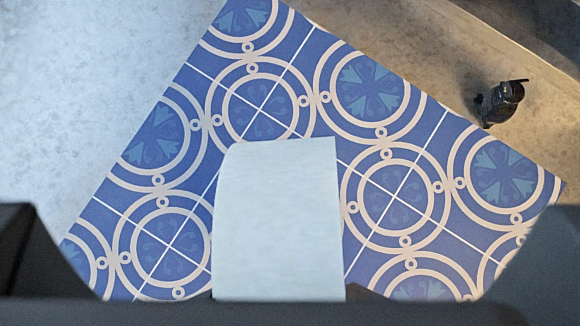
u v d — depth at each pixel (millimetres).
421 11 377
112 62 364
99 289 345
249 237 116
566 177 369
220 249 116
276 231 116
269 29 367
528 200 362
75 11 366
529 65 369
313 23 369
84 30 365
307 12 373
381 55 372
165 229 350
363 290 125
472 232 359
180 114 359
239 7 368
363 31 373
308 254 114
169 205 352
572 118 373
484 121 352
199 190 354
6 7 365
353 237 355
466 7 355
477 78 373
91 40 365
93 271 346
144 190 352
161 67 365
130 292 345
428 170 362
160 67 365
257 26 367
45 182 354
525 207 362
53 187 354
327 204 118
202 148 357
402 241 356
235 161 133
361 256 354
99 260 347
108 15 367
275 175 126
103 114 360
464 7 355
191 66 362
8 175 353
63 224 351
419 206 359
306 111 362
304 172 126
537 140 371
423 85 371
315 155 131
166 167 355
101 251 347
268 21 368
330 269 112
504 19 356
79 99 360
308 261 113
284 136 360
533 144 370
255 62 364
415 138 364
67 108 359
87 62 363
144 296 346
